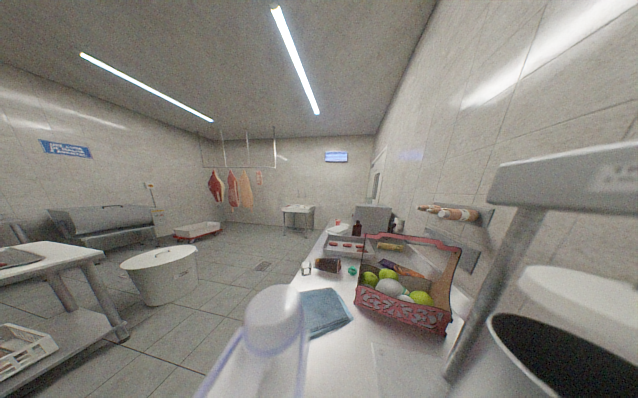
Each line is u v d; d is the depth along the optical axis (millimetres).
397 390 244
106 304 767
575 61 247
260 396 128
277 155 3099
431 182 642
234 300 1190
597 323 92
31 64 1311
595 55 227
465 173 458
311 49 1077
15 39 1082
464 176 460
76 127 1671
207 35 1004
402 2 793
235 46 1075
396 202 1072
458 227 463
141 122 2173
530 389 116
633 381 127
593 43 230
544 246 261
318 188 3112
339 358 294
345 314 389
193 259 1269
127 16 906
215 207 3549
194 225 2599
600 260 203
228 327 960
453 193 501
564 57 261
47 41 1088
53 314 1008
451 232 491
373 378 264
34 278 1369
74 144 1670
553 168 127
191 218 3024
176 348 826
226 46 1077
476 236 396
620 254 189
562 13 270
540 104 288
